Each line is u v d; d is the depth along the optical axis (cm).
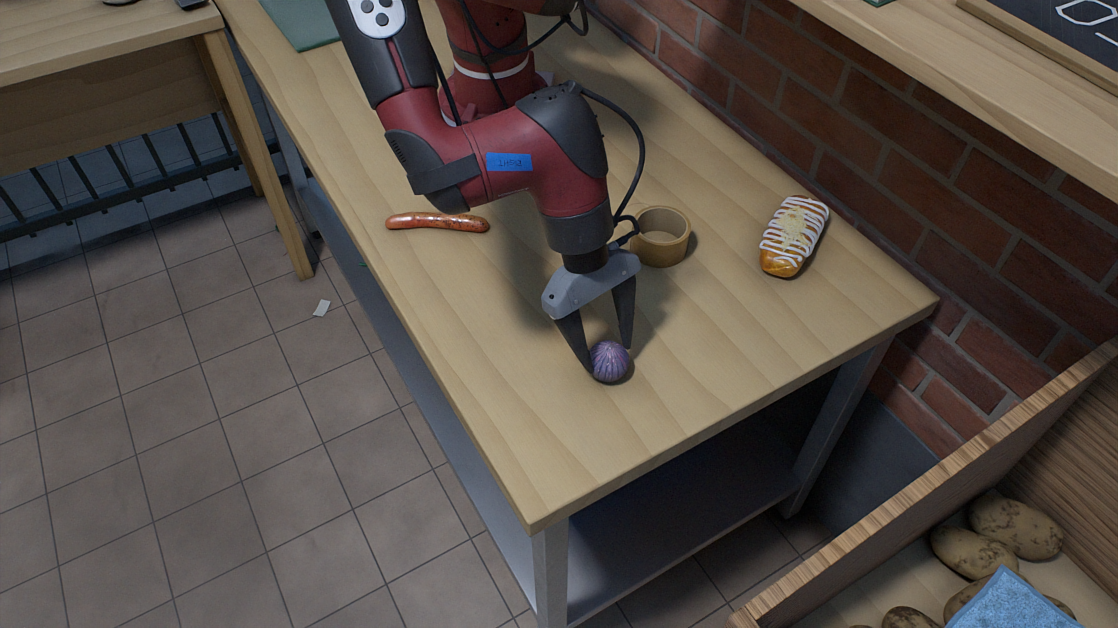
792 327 107.2
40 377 195.4
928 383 122.6
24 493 174.1
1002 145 94.5
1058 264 94.6
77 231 230.9
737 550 163.7
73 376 195.5
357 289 187.2
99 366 197.6
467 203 78.0
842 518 159.7
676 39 144.6
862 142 114.3
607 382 101.4
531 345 105.6
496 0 109.9
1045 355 101.5
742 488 151.3
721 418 97.7
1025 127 60.3
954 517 110.8
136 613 156.2
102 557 164.1
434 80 76.0
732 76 134.7
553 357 104.2
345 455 179.8
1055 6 70.4
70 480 176.2
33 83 190.0
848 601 103.1
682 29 141.5
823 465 149.1
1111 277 89.4
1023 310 101.4
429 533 166.9
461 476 153.7
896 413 131.8
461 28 125.1
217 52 161.5
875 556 97.1
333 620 155.0
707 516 147.5
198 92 212.8
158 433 184.2
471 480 153.1
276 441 182.4
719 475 153.3
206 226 231.8
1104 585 103.0
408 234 120.3
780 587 83.1
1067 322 96.5
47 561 163.6
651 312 109.3
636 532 145.6
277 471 177.2
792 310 109.3
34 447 182.0
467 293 112.0
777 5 118.0
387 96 73.9
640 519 147.3
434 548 164.7
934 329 116.8
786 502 160.8
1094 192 87.1
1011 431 86.0
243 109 173.0
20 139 197.2
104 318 208.2
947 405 120.4
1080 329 95.3
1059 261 94.3
